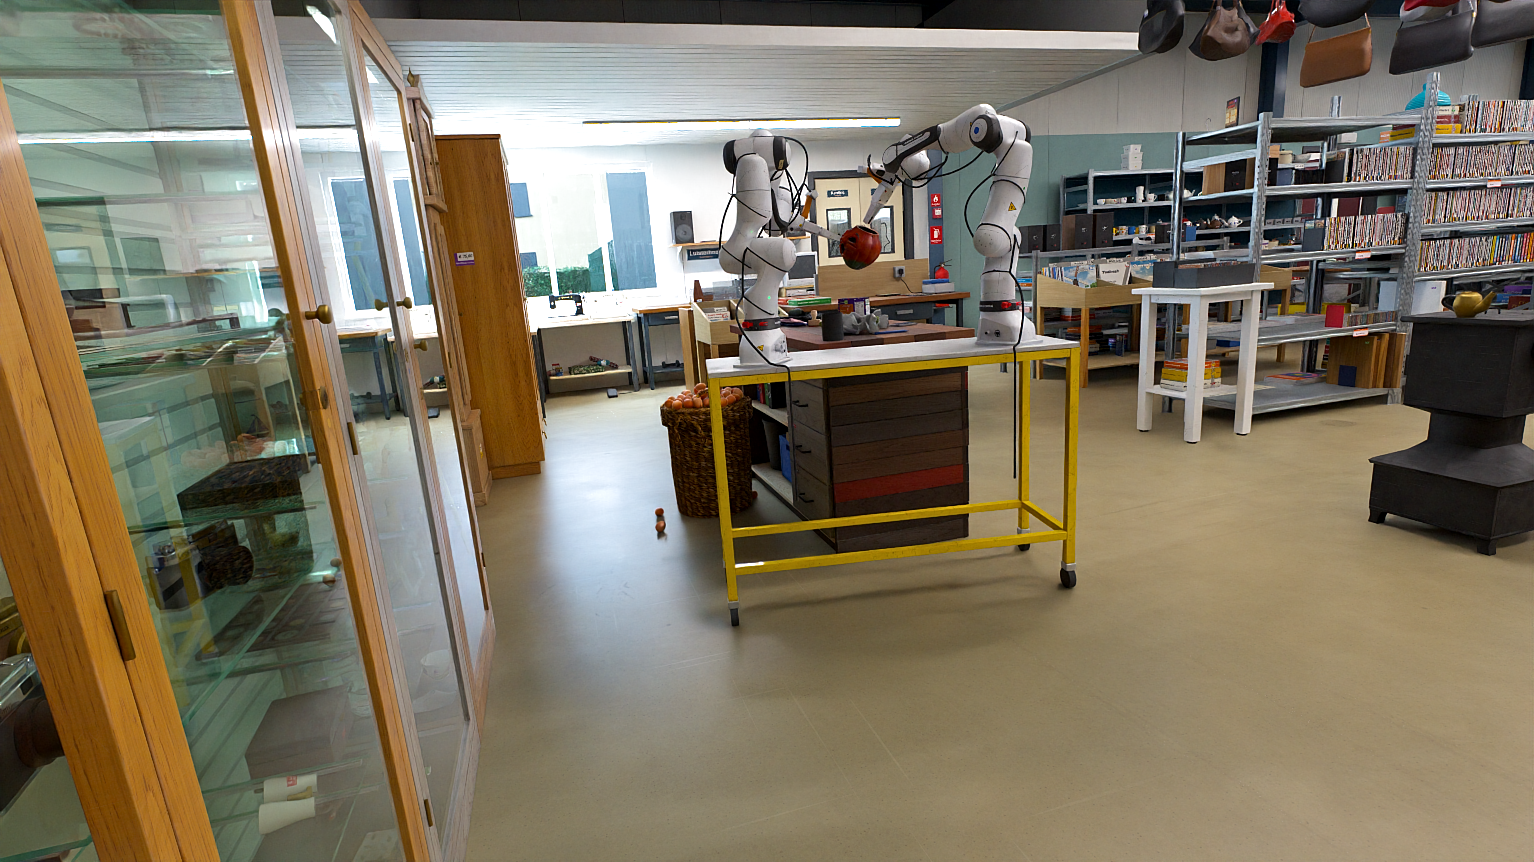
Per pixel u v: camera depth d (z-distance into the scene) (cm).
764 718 192.3
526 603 272.2
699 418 337.1
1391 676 191.1
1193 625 223.2
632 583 283.3
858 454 284.1
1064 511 248.8
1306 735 171.1
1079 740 175.0
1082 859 141.0
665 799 165.1
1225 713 181.0
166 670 55.3
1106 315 702.9
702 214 801.4
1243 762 163.8
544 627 252.1
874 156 843.3
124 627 50.0
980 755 172.2
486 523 368.2
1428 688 185.1
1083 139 914.9
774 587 270.7
